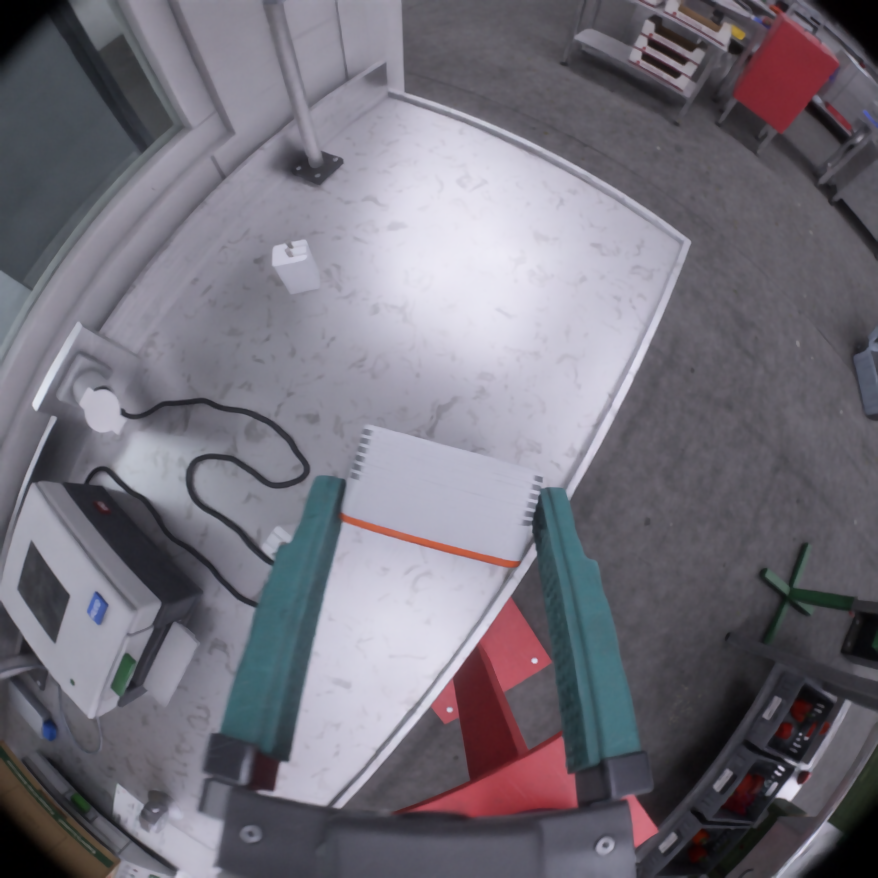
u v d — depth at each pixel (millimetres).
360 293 475
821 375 1483
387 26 447
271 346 460
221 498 427
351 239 489
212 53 275
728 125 1823
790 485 1374
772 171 1764
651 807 1102
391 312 471
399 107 543
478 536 127
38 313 311
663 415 1402
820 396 1461
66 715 348
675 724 1186
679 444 1385
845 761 1054
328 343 462
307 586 104
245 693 75
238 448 438
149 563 360
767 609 1275
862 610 814
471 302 477
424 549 426
